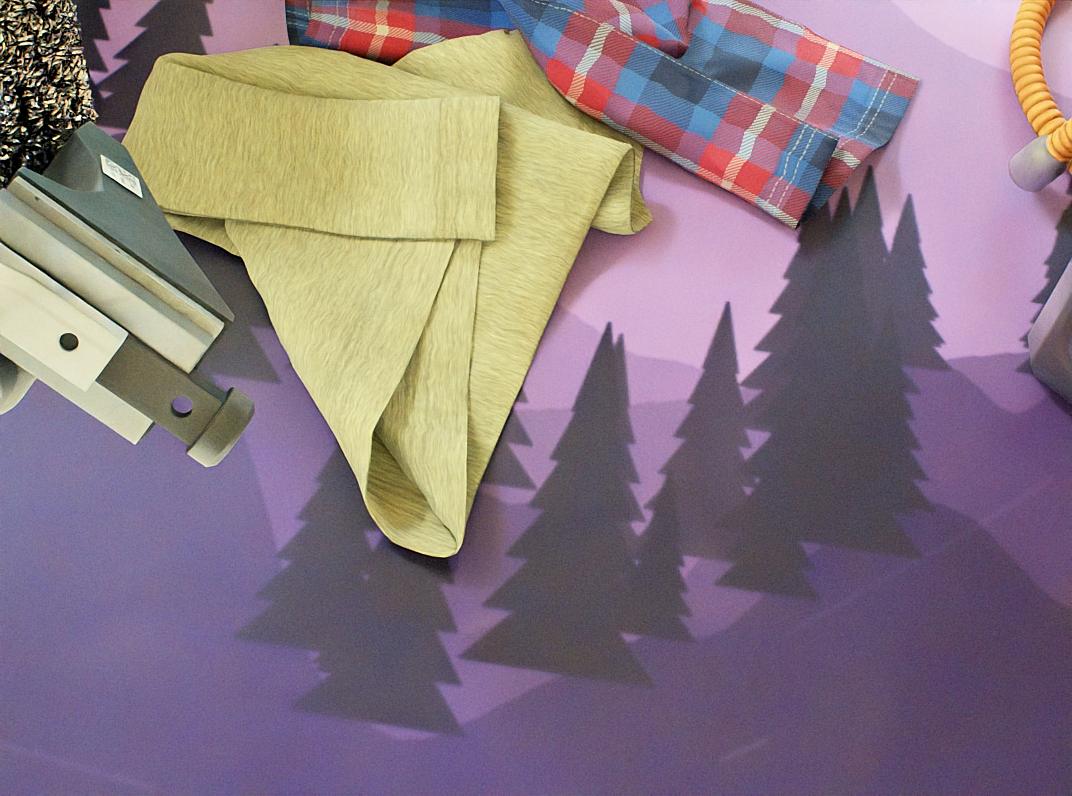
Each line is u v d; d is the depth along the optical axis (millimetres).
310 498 631
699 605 614
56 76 330
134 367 259
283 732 587
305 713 591
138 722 588
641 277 682
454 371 655
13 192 260
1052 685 602
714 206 699
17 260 250
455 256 671
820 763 587
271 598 611
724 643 607
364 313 659
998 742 592
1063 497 638
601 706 595
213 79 685
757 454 644
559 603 613
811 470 641
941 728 594
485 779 581
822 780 584
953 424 652
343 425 622
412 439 626
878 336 671
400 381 647
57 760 581
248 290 674
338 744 586
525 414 650
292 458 639
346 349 643
